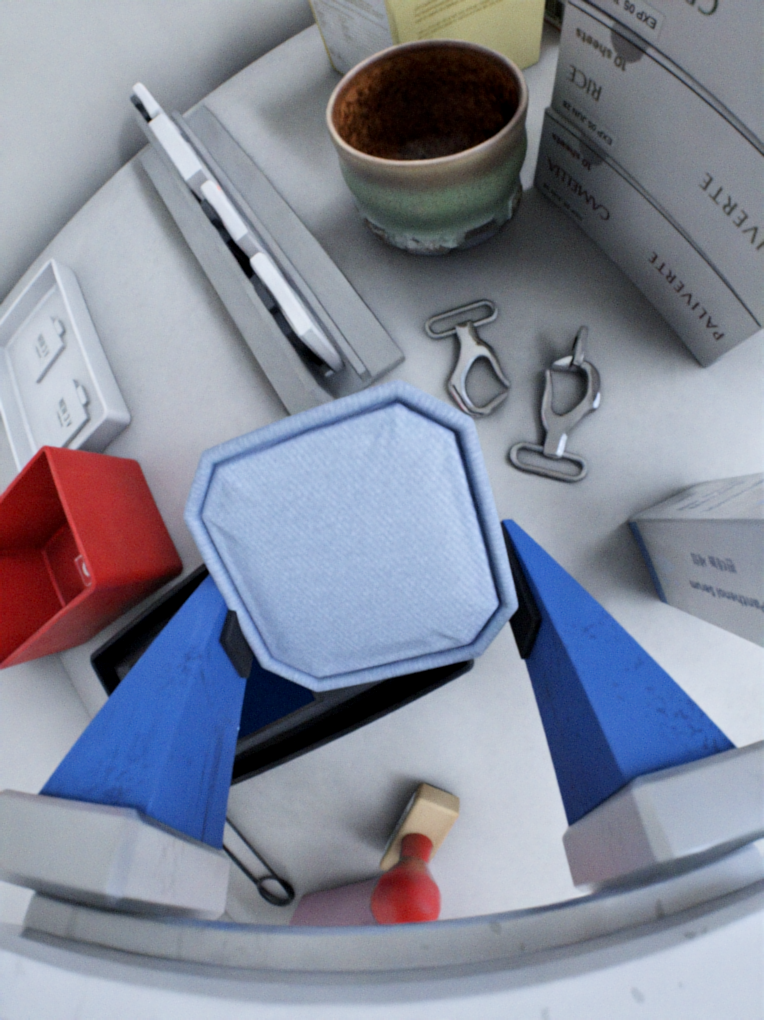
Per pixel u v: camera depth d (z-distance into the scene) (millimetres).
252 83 190
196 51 173
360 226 180
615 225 140
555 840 170
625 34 71
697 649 158
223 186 187
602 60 84
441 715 179
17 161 168
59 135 172
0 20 96
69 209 221
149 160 198
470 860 178
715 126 74
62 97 152
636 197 119
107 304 210
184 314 199
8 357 225
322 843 193
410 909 121
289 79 185
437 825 162
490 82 113
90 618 175
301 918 175
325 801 191
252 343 185
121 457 193
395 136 148
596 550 165
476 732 177
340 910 171
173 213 194
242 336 192
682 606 138
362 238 180
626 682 57
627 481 162
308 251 179
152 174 197
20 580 195
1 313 233
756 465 150
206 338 196
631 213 127
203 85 197
